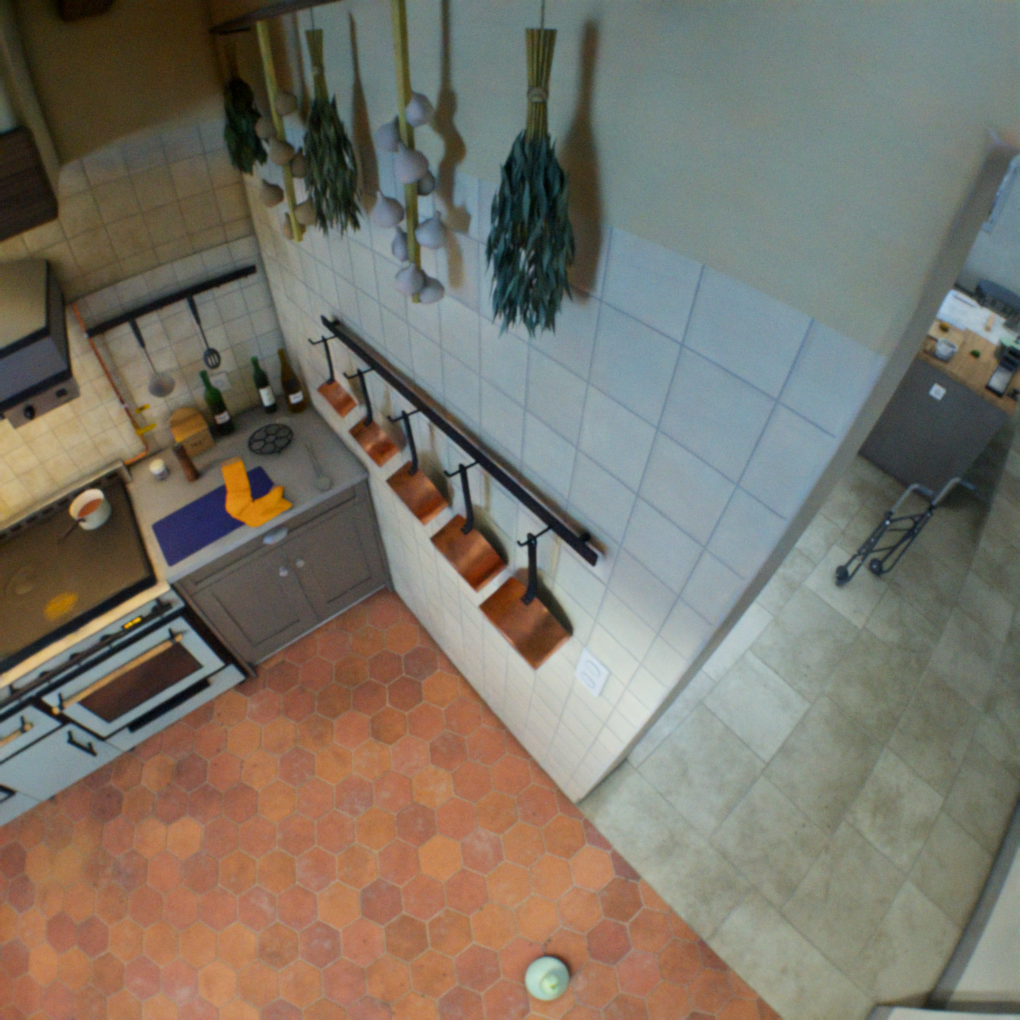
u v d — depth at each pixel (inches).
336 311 55.21
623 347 25.49
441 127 27.28
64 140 43.40
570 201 23.24
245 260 68.55
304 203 41.66
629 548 33.33
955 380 103.25
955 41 8.81
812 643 95.13
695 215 18.69
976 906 58.44
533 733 73.29
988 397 98.00
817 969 56.70
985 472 132.44
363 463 75.39
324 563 83.16
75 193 47.98
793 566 107.96
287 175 40.15
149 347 66.35
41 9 32.45
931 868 64.40
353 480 73.73
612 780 78.58
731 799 75.84
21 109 23.63
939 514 119.67
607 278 24.02
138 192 53.20
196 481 72.52
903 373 23.01
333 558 83.94
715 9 13.35
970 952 51.01
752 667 91.98
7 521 63.16
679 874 68.32
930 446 116.02
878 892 63.25
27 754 58.62
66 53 37.43
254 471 74.06
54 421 61.91
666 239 20.34
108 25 38.39
